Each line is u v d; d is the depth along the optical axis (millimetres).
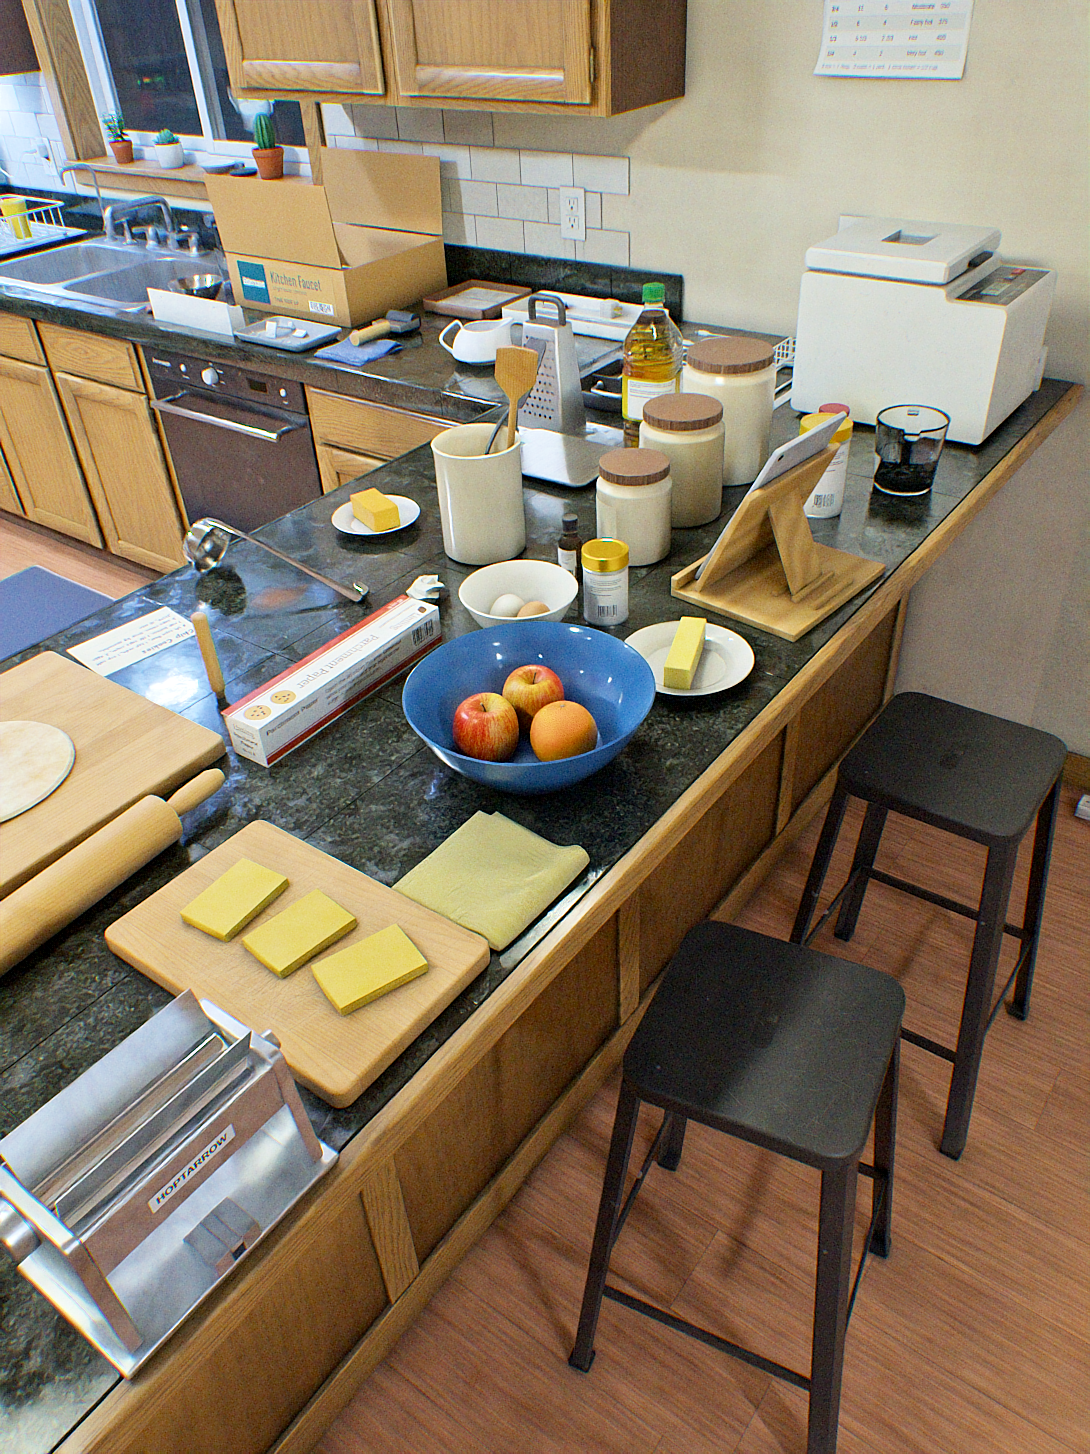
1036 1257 1682
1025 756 1630
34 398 3289
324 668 1323
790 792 2314
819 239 2276
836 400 1991
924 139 2064
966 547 2426
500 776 1123
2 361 3276
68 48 3411
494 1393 1563
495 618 1376
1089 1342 1580
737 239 2381
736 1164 1830
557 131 2506
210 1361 1263
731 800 2061
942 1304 1632
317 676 1310
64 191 3698
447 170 2734
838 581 1521
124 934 1032
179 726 1299
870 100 2085
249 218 2632
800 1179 1803
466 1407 1550
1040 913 1857
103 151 3604
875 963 2160
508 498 1583
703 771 1225
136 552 3379
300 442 2657
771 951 1350
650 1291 1668
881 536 1647
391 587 1593
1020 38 1895
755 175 2287
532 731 1202
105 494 3325
